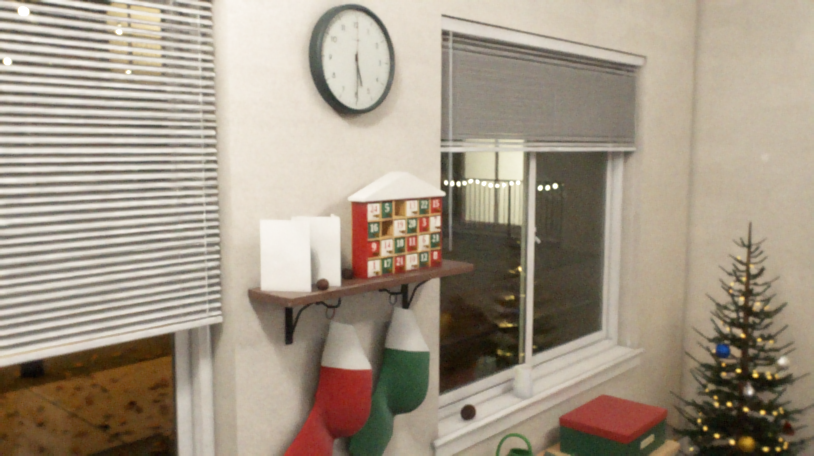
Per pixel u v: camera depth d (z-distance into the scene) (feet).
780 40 11.847
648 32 11.356
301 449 6.571
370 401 6.868
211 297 6.083
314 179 6.647
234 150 6.000
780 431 10.613
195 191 5.915
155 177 5.635
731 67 12.381
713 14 12.506
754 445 10.416
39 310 5.129
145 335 5.656
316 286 6.304
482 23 8.377
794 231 11.935
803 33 11.618
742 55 12.249
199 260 6.034
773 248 12.168
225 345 6.242
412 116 7.545
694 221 13.003
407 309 7.645
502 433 9.206
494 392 9.587
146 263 5.651
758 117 12.160
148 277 5.702
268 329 6.392
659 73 11.752
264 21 6.121
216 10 5.943
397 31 7.291
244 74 6.016
